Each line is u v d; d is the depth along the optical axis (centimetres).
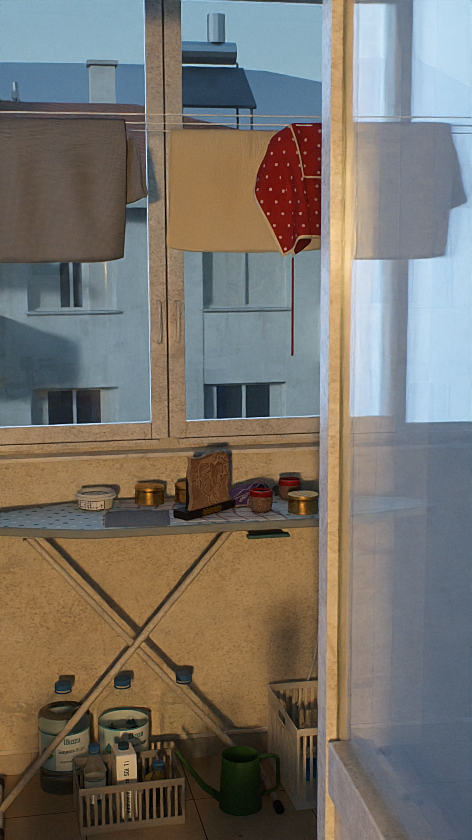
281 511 326.7
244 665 365.9
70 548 349.1
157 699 361.9
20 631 349.9
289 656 368.5
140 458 349.2
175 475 352.2
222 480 325.5
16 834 319.6
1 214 284.3
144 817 327.9
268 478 358.2
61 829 322.2
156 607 357.3
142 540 353.2
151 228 339.3
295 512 323.0
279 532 319.1
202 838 316.9
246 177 315.4
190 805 335.5
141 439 349.1
